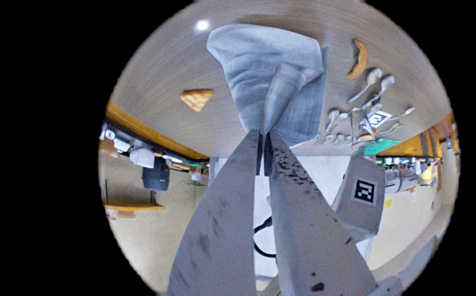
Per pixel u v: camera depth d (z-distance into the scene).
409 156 0.813
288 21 0.070
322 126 0.376
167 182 0.713
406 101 0.150
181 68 0.109
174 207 1.075
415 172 0.974
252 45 0.070
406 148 0.863
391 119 0.247
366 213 0.070
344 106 0.256
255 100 0.082
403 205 1.337
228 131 0.401
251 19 0.062
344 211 0.077
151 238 0.493
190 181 1.517
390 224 1.303
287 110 0.090
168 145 0.602
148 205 0.564
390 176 1.003
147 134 0.384
